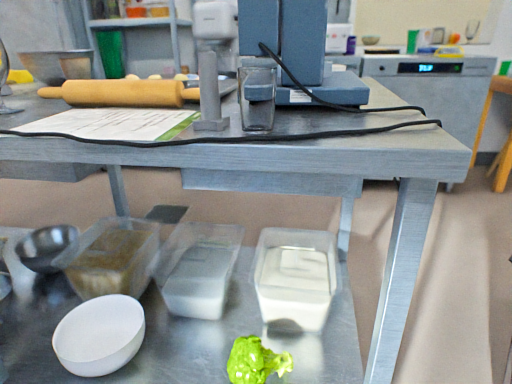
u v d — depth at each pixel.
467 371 1.116
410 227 0.494
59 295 1.197
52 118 0.624
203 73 0.499
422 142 0.441
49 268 1.247
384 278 0.572
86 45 2.469
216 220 2.070
